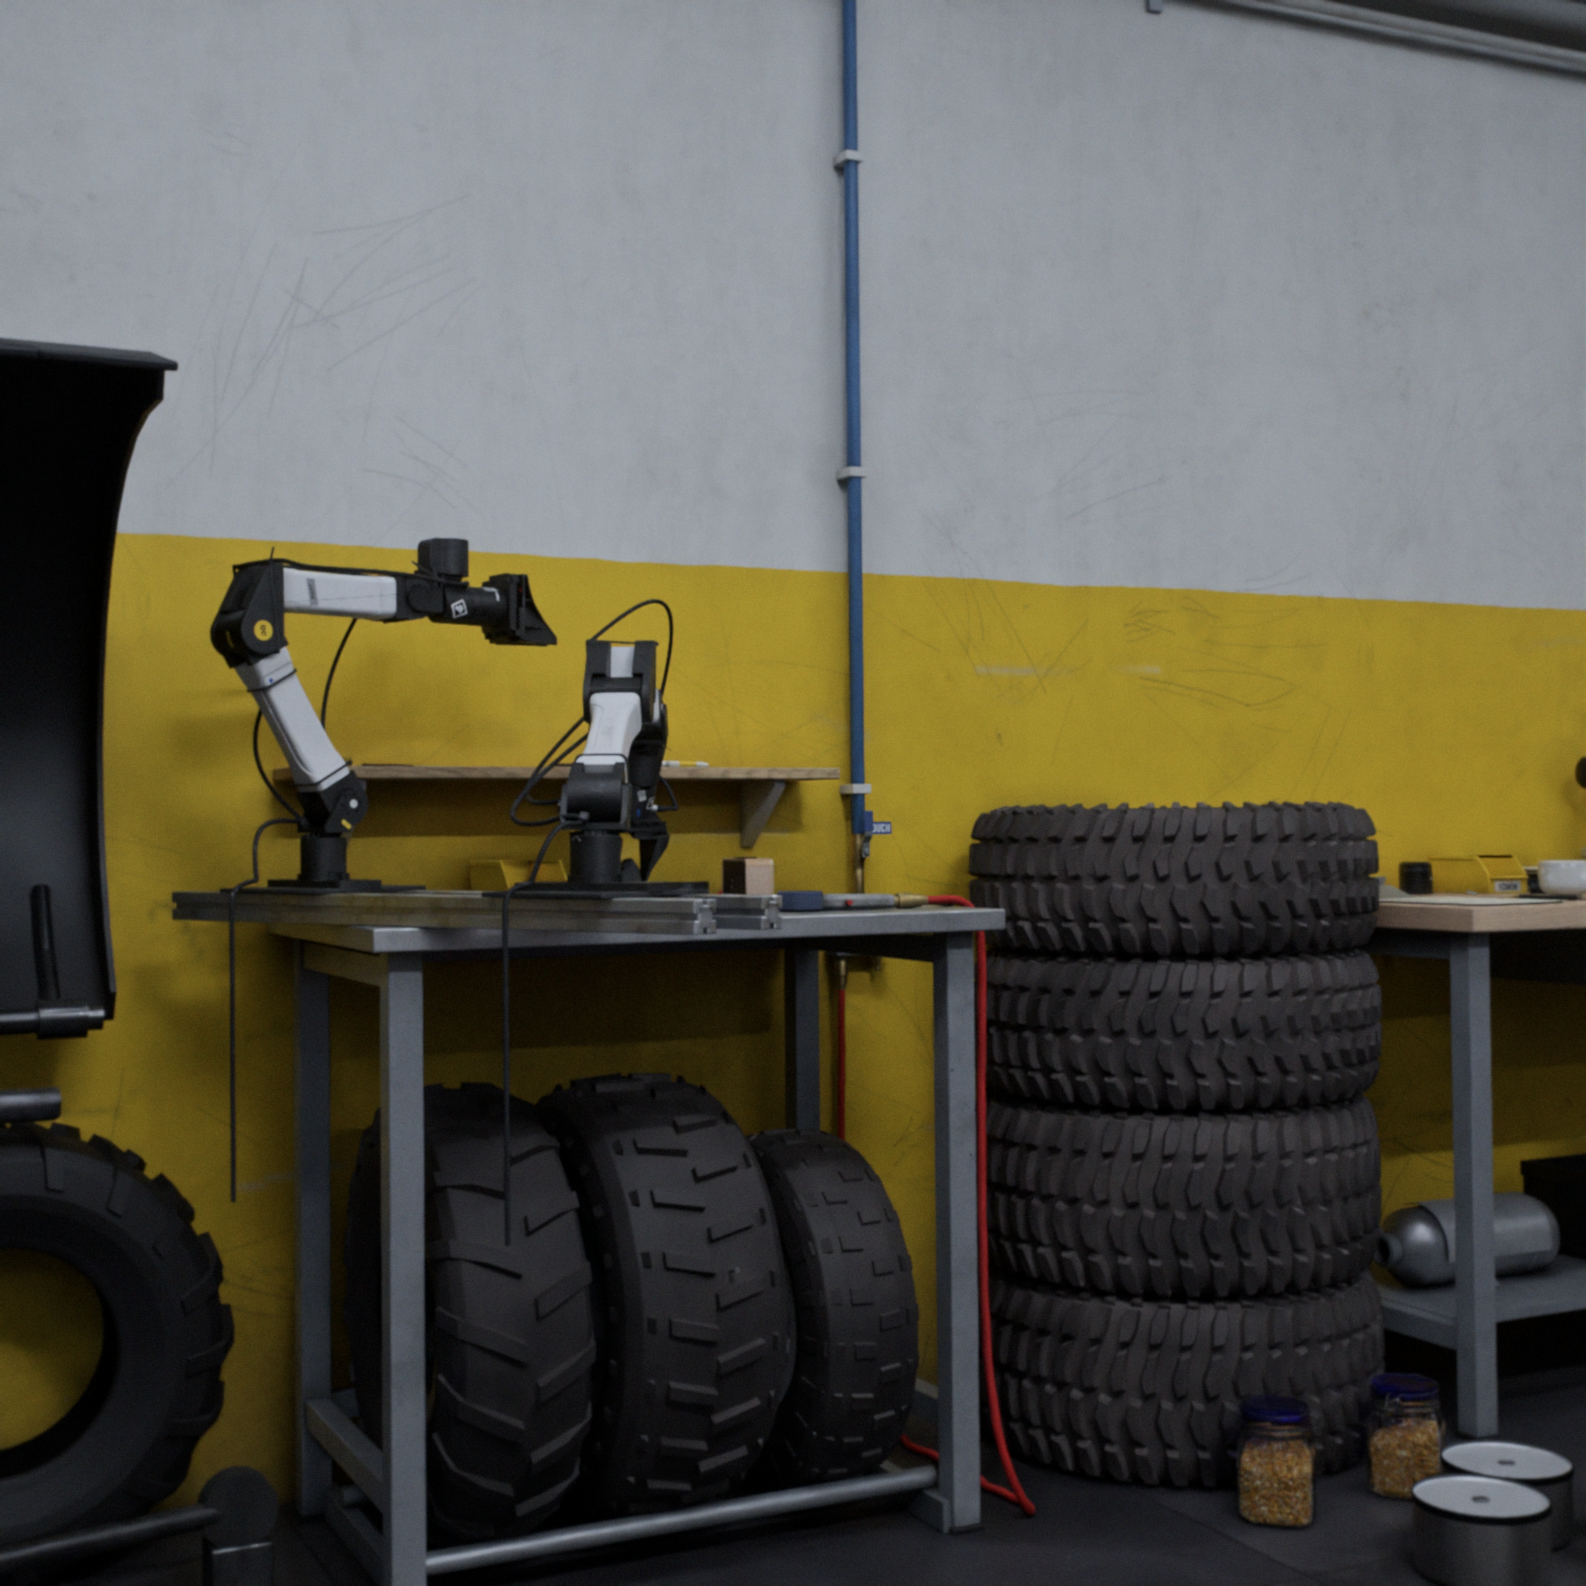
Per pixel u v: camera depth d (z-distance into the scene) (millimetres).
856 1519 2998
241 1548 2656
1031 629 3729
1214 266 3930
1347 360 4073
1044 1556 2839
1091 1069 3162
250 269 3112
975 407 3684
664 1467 2741
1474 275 4228
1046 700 3741
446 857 3232
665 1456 2726
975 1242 2954
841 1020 3497
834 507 3552
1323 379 4045
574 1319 2623
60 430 2716
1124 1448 3128
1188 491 3893
